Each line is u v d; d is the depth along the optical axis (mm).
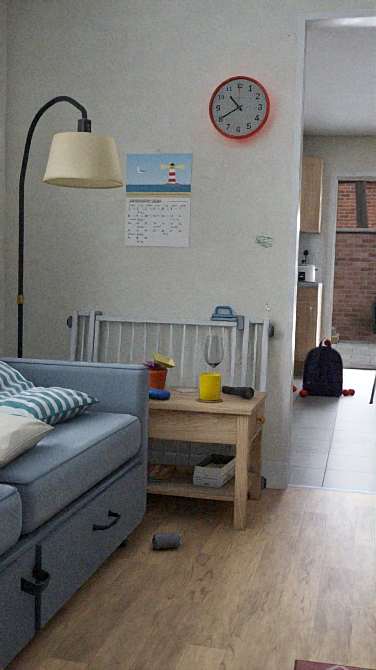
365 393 6068
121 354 3311
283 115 3069
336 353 5807
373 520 2795
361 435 4368
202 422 2645
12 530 1570
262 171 3106
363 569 2310
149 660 1721
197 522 2712
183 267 3216
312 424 4665
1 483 1671
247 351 3125
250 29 3074
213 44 3113
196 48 3131
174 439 2675
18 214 3374
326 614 1988
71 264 3333
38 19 3282
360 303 11727
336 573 2272
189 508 2875
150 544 2473
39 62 3296
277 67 3060
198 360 3231
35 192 3347
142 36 3181
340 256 11740
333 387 5791
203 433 2648
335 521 2770
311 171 7088
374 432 4469
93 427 2244
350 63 4908
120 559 2333
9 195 3378
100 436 2150
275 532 2628
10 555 1584
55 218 3335
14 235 3387
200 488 2751
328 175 7367
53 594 1785
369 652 1789
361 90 5581
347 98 5833
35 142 3329
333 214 7375
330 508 2929
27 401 2152
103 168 2651
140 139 3217
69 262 3335
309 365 5822
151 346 3276
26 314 3402
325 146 7353
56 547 1789
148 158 3210
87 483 2001
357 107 6119
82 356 3301
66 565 1858
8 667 1672
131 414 2527
